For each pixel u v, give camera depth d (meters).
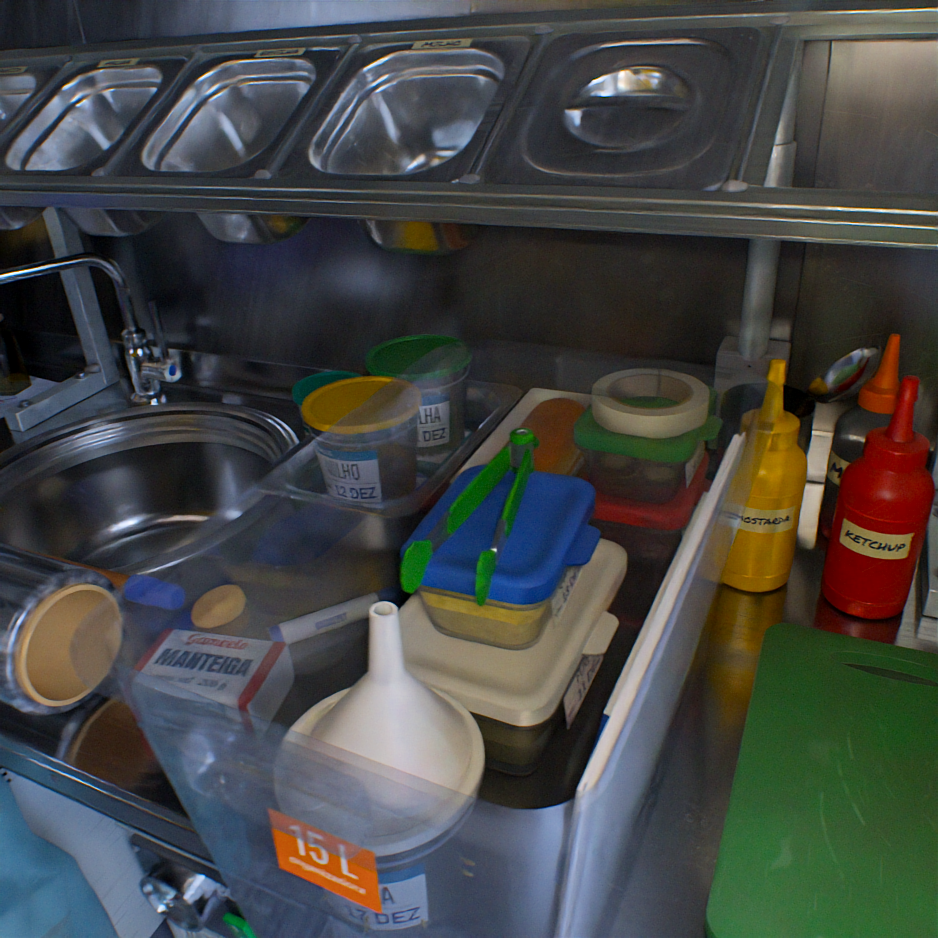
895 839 0.441
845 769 0.483
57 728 0.564
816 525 0.721
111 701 0.584
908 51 0.600
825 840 0.443
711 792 0.488
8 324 1.201
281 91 0.746
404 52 0.674
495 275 0.833
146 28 0.863
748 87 0.534
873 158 0.644
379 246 0.682
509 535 0.497
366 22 0.762
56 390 1.032
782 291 0.722
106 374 1.090
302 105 0.668
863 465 0.577
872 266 0.682
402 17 0.746
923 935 0.394
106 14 0.875
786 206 0.468
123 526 1.047
